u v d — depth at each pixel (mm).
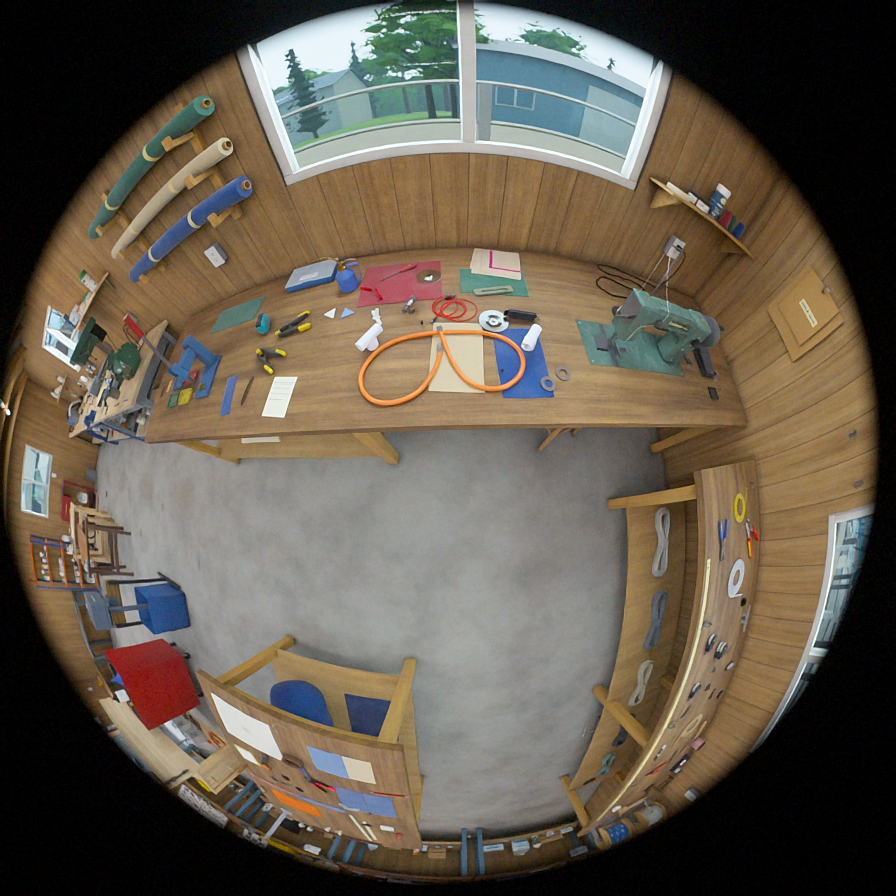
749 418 610
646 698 695
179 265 613
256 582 1288
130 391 753
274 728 386
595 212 625
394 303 817
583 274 849
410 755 727
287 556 1342
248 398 748
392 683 925
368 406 708
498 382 710
